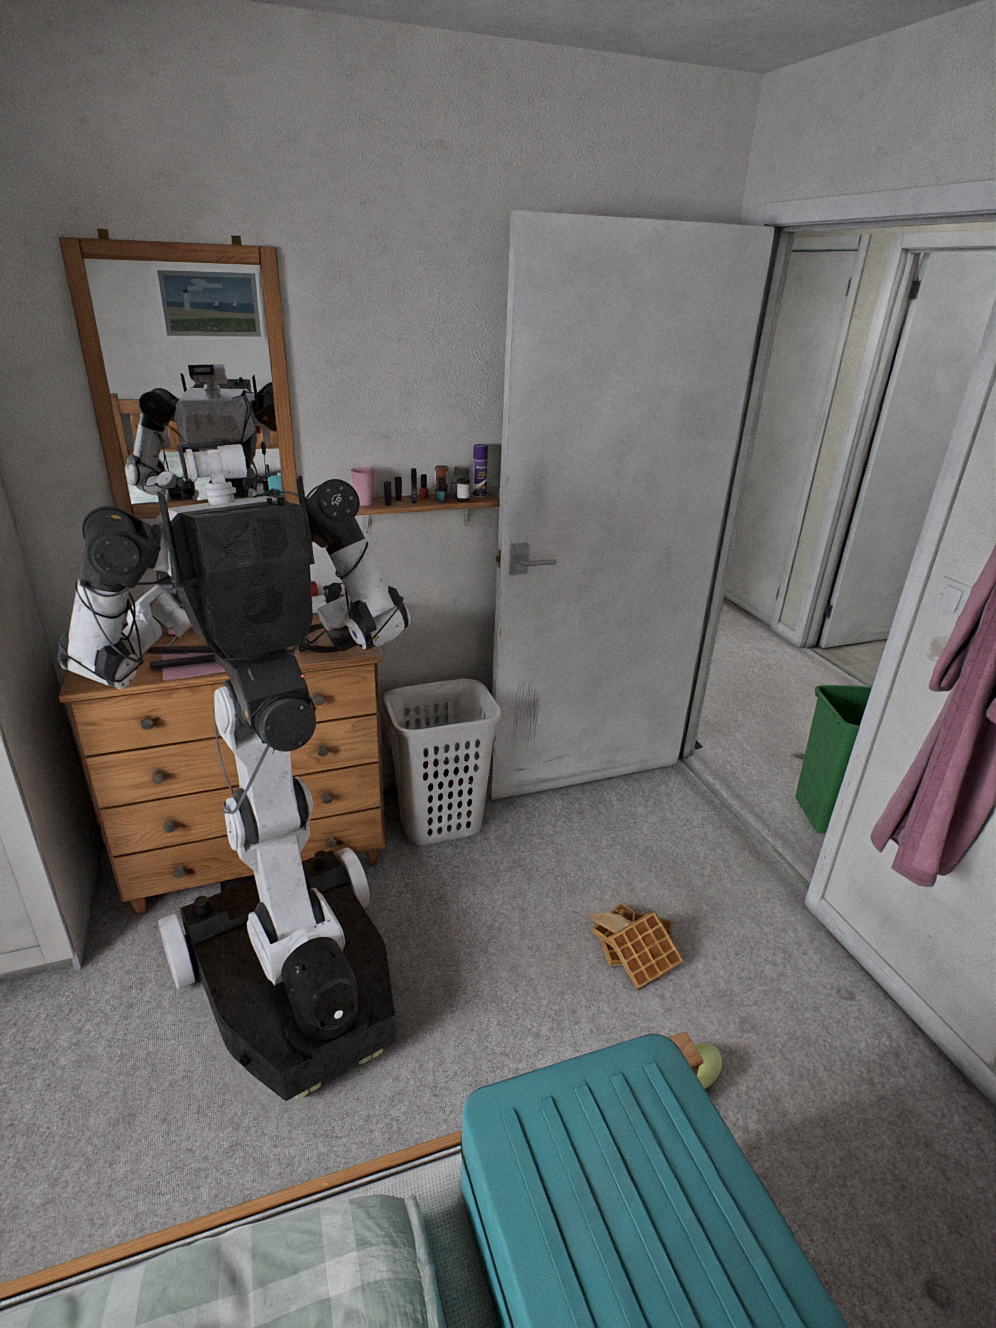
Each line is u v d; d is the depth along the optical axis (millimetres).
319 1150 1725
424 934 2296
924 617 1905
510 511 2348
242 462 1493
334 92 1880
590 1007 2087
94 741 1975
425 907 2394
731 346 2343
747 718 3497
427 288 2158
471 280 2188
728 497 2661
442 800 2566
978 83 1609
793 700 3663
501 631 2540
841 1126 1815
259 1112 1796
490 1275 1044
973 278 3398
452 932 2307
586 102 2077
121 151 1795
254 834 1762
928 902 2004
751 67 2135
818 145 2038
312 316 2093
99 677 1477
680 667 2888
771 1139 1782
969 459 1736
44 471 2047
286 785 1778
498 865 2575
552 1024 2035
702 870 2586
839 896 2323
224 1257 1020
